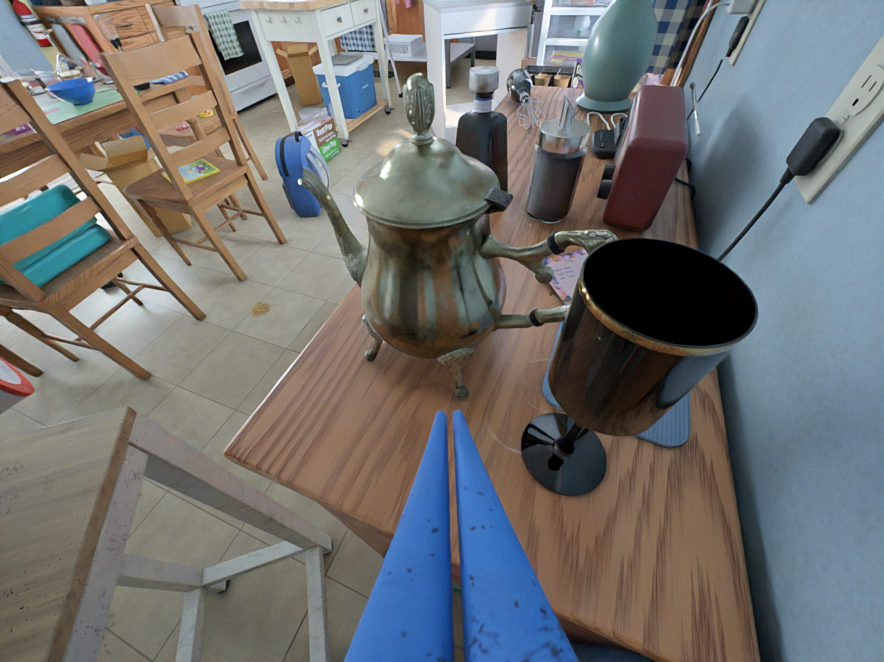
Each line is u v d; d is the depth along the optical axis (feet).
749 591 0.772
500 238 1.671
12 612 0.880
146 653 2.830
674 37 2.751
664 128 1.424
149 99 4.917
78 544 0.975
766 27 1.613
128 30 8.410
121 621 2.971
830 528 0.688
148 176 5.338
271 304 5.467
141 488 3.693
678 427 1.005
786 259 1.035
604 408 0.576
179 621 2.955
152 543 3.349
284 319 5.241
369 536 1.808
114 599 3.073
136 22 8.512
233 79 10.843
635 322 0.693
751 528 0.891
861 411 0.689
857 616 0.600
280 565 3.188
